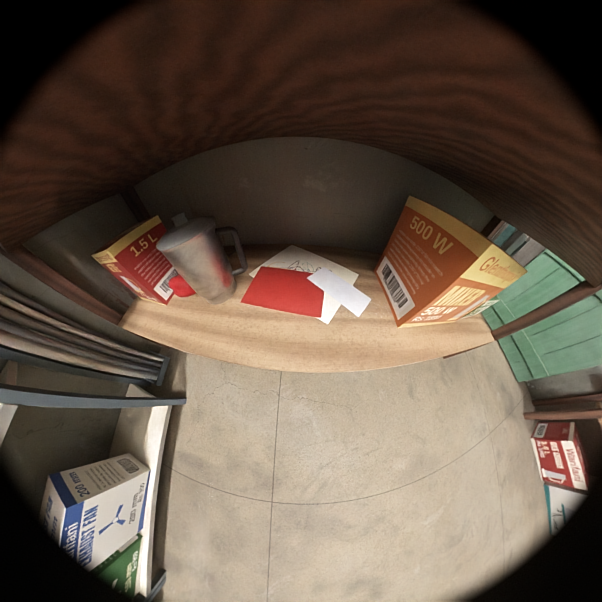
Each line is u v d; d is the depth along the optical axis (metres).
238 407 0.372
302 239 0.470
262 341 0.256
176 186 0.253
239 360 0.228
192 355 0.472
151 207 0.282
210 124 0.077
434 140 0.065
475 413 0.249
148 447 0.146
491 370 0.353
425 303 0.195
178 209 0.322
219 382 0.421
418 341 0.253
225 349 0.238
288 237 0.464
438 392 0.368
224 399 0.383
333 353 0.245
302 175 0.282
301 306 0.309
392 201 0.307
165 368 0.374
